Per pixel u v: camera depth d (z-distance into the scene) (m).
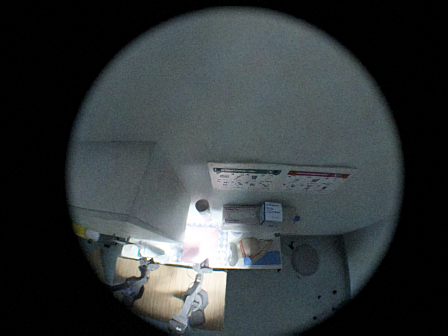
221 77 0.328
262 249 1.308
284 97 0.364
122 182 0.434
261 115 0.416
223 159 0.603
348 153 0.534
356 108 0.368
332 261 2.044
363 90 0.319
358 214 1.235
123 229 0.521
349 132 0.445
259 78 0.326
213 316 1.042
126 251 1.289
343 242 2.104
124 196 0.411
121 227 0.480
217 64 0.302
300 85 0.333
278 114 0.410
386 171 0.622
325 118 0.409
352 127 0.426
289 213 1.060
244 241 1.354
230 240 1.384
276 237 1.405
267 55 0.282
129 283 0.810
